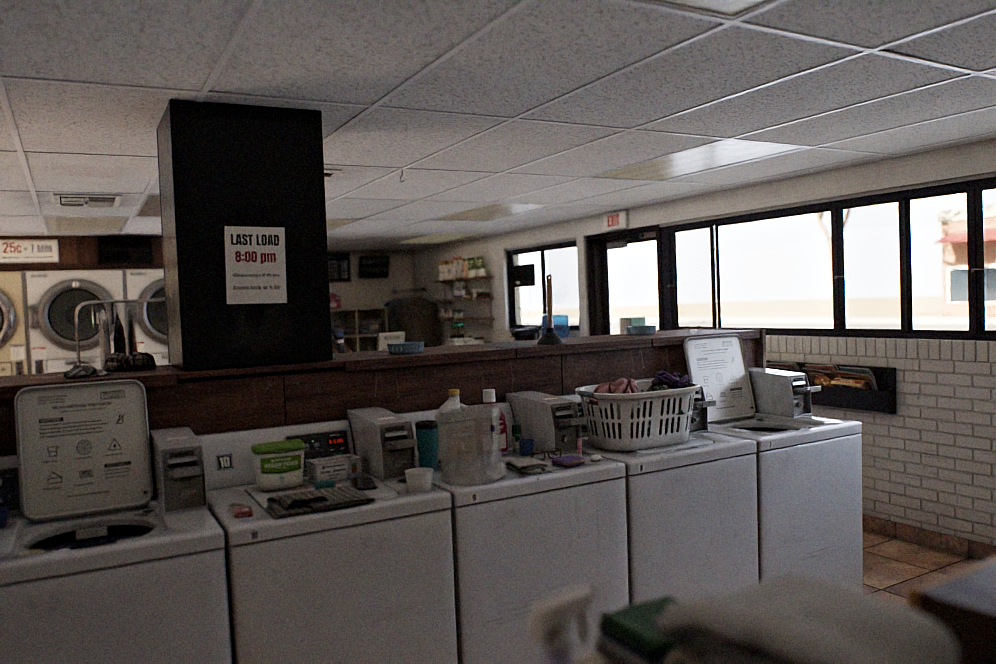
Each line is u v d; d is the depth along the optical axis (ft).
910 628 2.964
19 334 22.084
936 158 14.000
